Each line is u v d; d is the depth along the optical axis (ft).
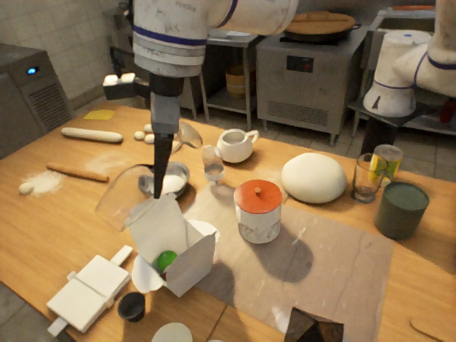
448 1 2.545
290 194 2.941
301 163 2.935
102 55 11.500
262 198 2.408
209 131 4.047
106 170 3.549
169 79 1.387
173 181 3.123
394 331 1.946
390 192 2.450
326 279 2.257
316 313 2.069
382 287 2.174
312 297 2.158
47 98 7.847
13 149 7.436
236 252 2.507
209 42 7.713
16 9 8.685
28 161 3.829
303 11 8.510
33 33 9.231
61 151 3.951
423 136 8.066
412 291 2.140
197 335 2.024
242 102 9.035
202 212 2.893
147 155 3.723
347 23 7.026
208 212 2.886
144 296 2.273
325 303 2.117
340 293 2.165
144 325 2.104
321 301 2.131
